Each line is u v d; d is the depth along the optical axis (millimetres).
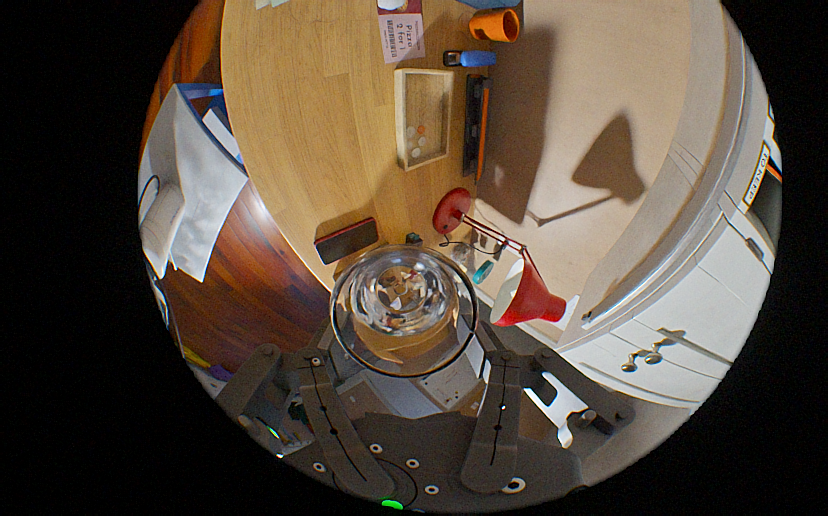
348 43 201
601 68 273
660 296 114
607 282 304
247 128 143
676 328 93
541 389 52
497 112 505
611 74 264
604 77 278
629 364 130
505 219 660
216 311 352
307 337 1111
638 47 191
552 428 733
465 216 593
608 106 301
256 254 664
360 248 386
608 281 302
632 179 318
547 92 384
